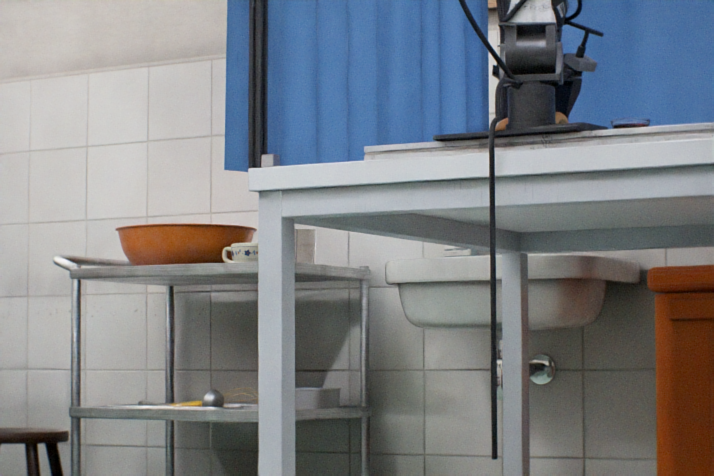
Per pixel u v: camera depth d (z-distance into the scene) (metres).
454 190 2.105
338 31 2.513
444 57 2.907
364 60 2.598
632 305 3.667
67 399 4.379
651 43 2.949
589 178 2.022
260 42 2.243
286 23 2.422
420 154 2.133
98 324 4.347
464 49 2.925
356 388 3.976
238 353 4.138
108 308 4.335
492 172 2.007
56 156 4.452
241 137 2.278
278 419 2.201
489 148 2.011
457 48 2.917
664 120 2.932
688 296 3.025
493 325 1.992
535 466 3.748
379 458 3.934
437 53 2.842
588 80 3.026
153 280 3.907
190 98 4.259
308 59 2.438
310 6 2.447
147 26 4.347
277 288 2.215
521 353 2.965
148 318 4.273
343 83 2.512
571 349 3.727
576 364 3.719
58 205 4.437
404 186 2.138
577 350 3.721
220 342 4.165
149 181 4.301
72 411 3.810
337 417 3.761
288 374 2.219
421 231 2.610
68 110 4.443
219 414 3.621
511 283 2.983
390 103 2.690
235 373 4.138
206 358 4.181
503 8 3.061
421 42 2.770
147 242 3.809
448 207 2.107
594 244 2.915
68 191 4.424
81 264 3.977
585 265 3.372
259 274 2.229
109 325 4.330
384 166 2.142
